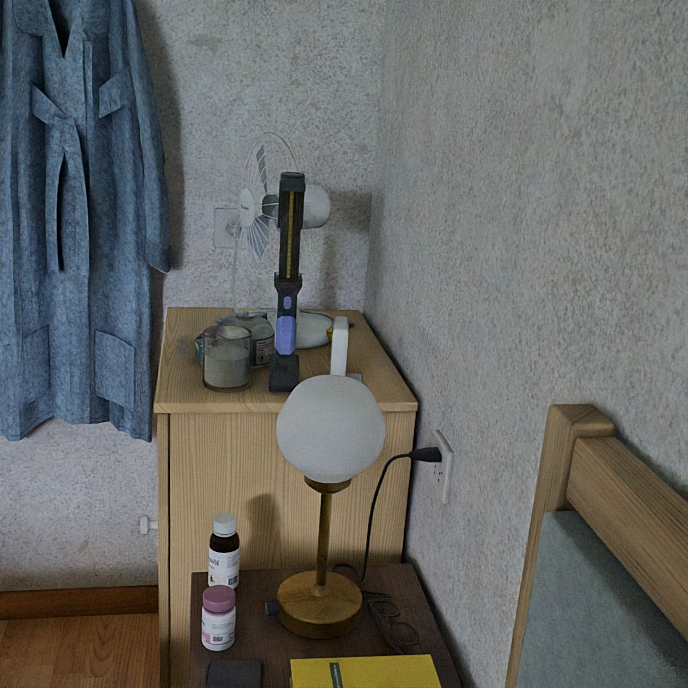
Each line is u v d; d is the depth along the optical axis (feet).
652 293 2.211
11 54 4.891
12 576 6.338
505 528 3.250
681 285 2.078
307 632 3.794
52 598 6.414
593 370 2.537
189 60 5.344
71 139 5.102
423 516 4.432
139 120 5.058
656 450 2.184
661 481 2.027
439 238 4.184
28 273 5.409
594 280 2.536
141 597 6.545
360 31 5.463
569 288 2.707
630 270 2.325
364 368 4.792
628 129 2.343
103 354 5.717
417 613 4.040
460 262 3.843
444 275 4.093
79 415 5.763
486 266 3.494
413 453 4.017
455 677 3.622
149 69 5.125
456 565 3.860
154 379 6.012
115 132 5.310
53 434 6.019
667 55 2.150
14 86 4.964
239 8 5.292
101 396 5.815
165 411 4.117
